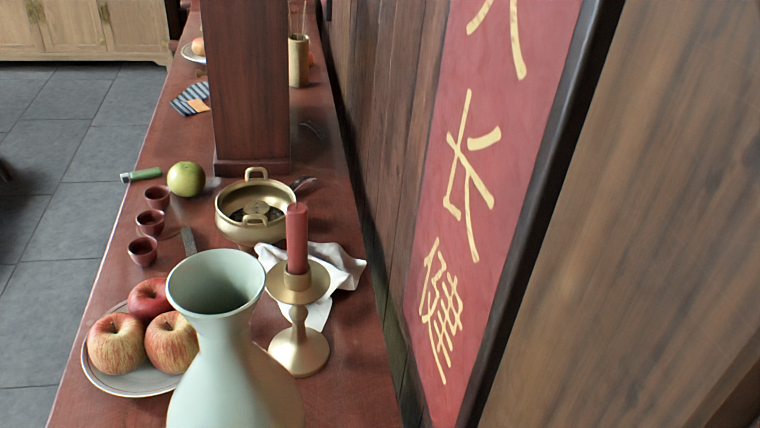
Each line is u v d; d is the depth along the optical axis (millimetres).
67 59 3546
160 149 1179
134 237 946
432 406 602
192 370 481
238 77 998
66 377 714
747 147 178
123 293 840
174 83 1443
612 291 257
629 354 245
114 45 3535
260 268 441
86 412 677
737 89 181
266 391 487
